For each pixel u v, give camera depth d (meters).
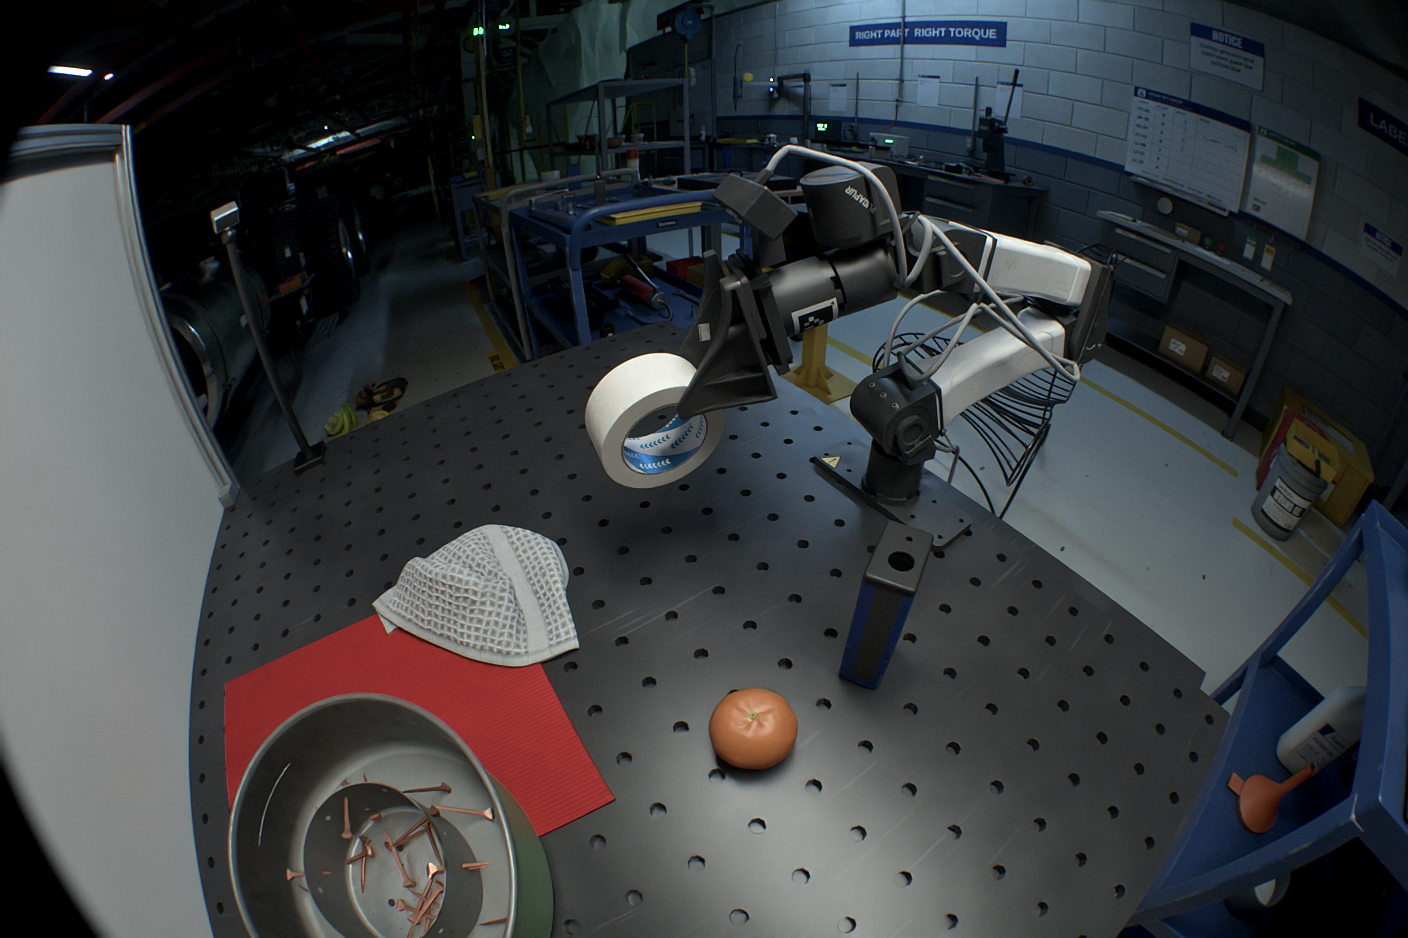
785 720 0.329
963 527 0.530
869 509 0.570
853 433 0.693
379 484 0.598
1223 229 1.880
